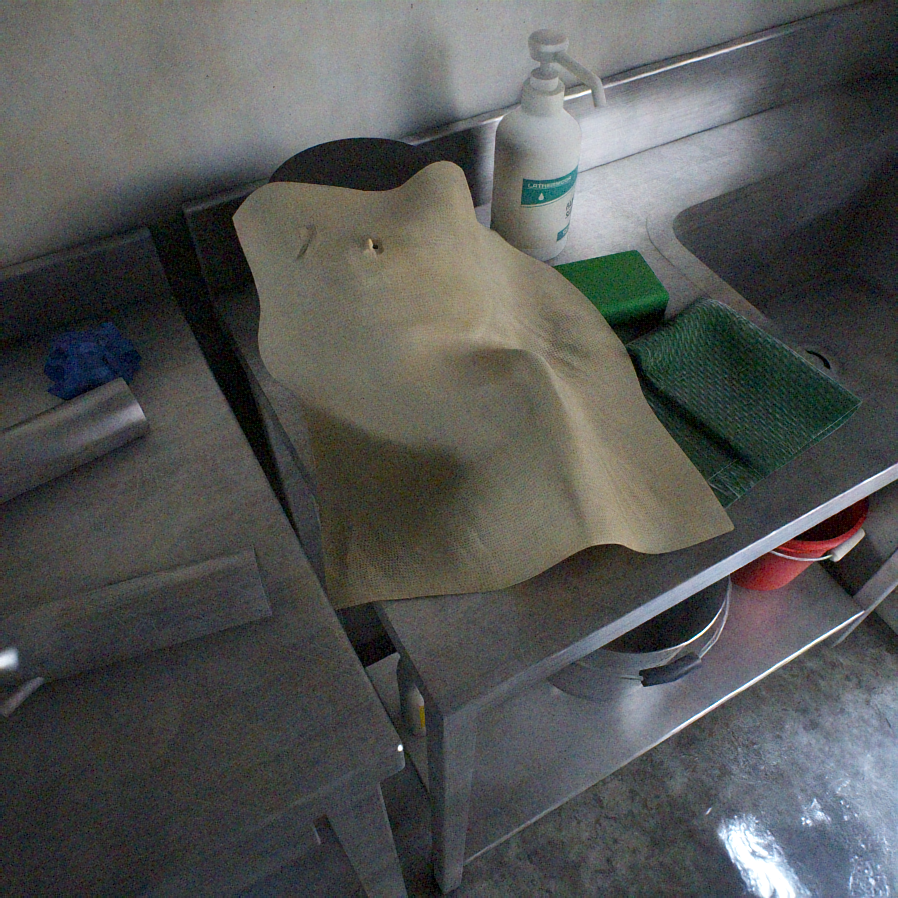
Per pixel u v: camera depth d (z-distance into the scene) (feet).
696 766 4.230
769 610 4.227
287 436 1.953
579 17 2.266
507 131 2.086
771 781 4.184
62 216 1.926
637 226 2.467
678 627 3.835
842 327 3.113
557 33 1.939
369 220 1.747
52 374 1.850
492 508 1.726
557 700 3.919
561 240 2.326
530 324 2.057
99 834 1.324
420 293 1.757
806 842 4.002
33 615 1.419
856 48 2.905
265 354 1.891
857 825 4.052
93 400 1.736
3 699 1.382
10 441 1.663
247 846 1.360
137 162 1.923
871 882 3.891
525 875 3.904
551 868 3.924
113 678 1.491
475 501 1.765
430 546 1.743
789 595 4.283
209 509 1.728
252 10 1.806
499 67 2.251
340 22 1.928
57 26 1.636
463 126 2.277
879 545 4.541
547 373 1.723
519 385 1.686
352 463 1.884
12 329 2.012
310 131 2.097
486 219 2.486
